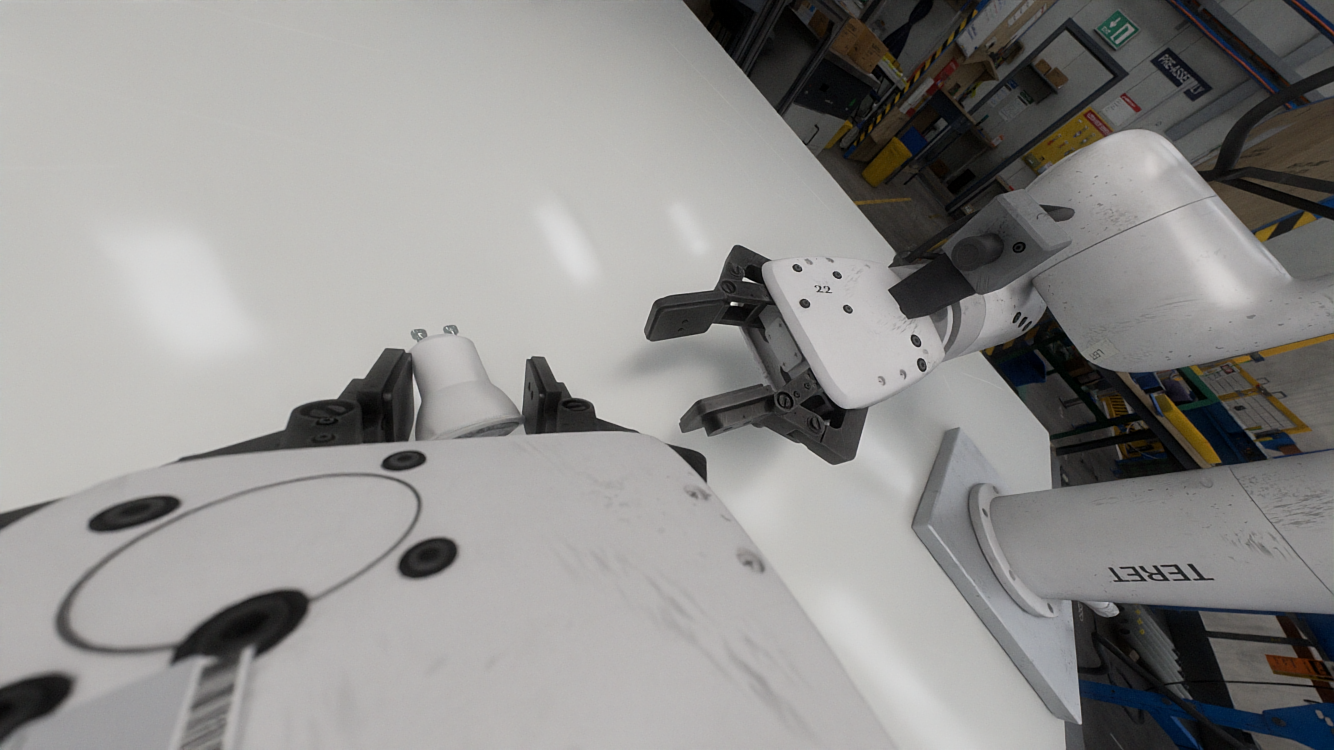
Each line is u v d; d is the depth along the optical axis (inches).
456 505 2.02
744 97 26.37
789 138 27.21
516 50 14.01
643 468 2.92
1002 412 22.25
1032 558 11.83
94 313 5.17
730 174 18.63
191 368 5.40
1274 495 8.46
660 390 9.67
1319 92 136.41
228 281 6.12
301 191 7.42
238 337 5.84
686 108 19.86
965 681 10.22
